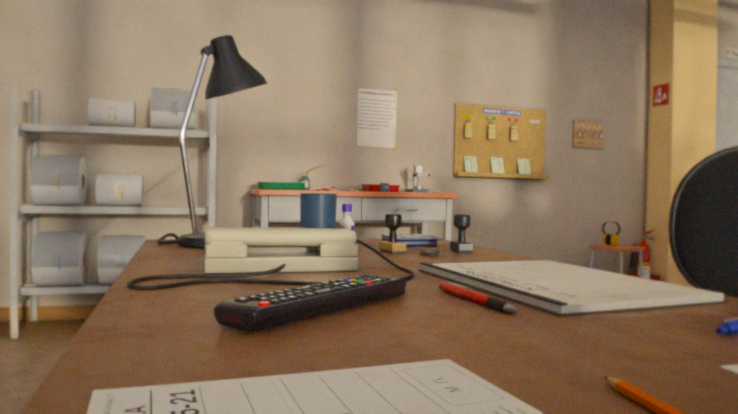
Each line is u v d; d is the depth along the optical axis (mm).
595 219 4782
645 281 664
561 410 286
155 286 598
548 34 4586
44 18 3476
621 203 4861
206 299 554
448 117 4337
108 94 3607
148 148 3693
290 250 806
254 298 459
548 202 4633
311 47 4000
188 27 3743
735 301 589
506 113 4472
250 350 383
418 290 632
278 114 3945
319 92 4027
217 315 441
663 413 273
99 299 3629
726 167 972
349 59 4086
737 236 967
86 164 3581
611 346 409
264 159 3925
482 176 4357
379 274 747
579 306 520
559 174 4657
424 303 559
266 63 3908
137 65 3655
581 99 4702
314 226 1144
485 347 403
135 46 3647
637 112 4885
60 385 303
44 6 3473
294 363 357
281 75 3942
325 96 4042
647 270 4725
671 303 559
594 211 4776
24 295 3221
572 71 4667
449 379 329
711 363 367
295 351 384
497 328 460
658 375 342
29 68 3460
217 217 3841
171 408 275
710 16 4758
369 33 4126
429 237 1160
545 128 4603
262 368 345
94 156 3594
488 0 4411
